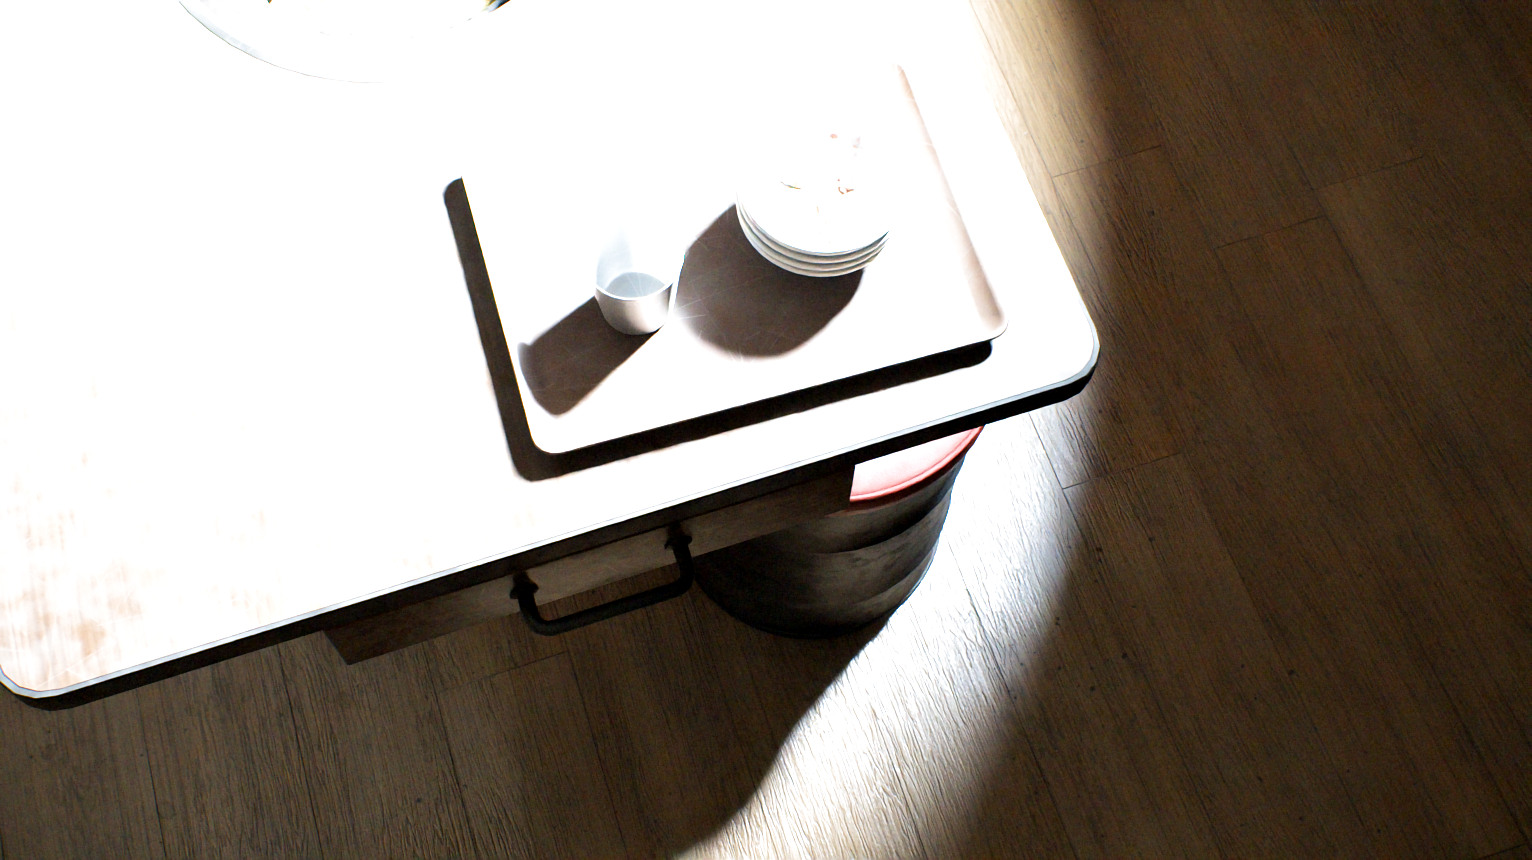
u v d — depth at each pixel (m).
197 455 1.209
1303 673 1.903
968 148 1.324
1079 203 2.149
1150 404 2.035
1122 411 2.031
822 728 1.868
